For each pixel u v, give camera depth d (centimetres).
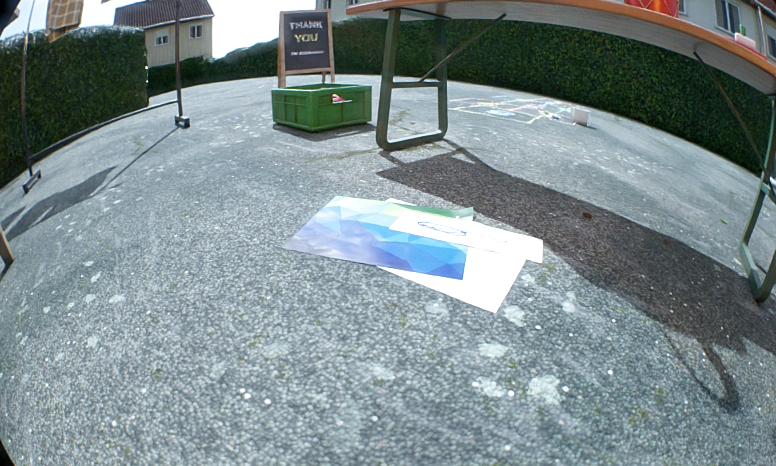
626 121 297.9
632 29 48.6
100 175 94.1
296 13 281.8
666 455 18.6
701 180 112.7
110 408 21.5
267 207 64.1
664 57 284.2
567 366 31.2
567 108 293.1
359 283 44.1
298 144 108.4
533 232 57.6
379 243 52.8
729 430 17.0
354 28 662.3
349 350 33.9
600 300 40.7
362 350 34.0
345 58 717.2
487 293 42.6
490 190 74.4
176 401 25.1
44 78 164.5
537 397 28.2
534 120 180.4
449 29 508.9
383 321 38.0
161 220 58.9
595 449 21.8
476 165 90.7
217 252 49.2
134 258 46.1
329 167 85.8
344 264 47.8
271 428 24.8
